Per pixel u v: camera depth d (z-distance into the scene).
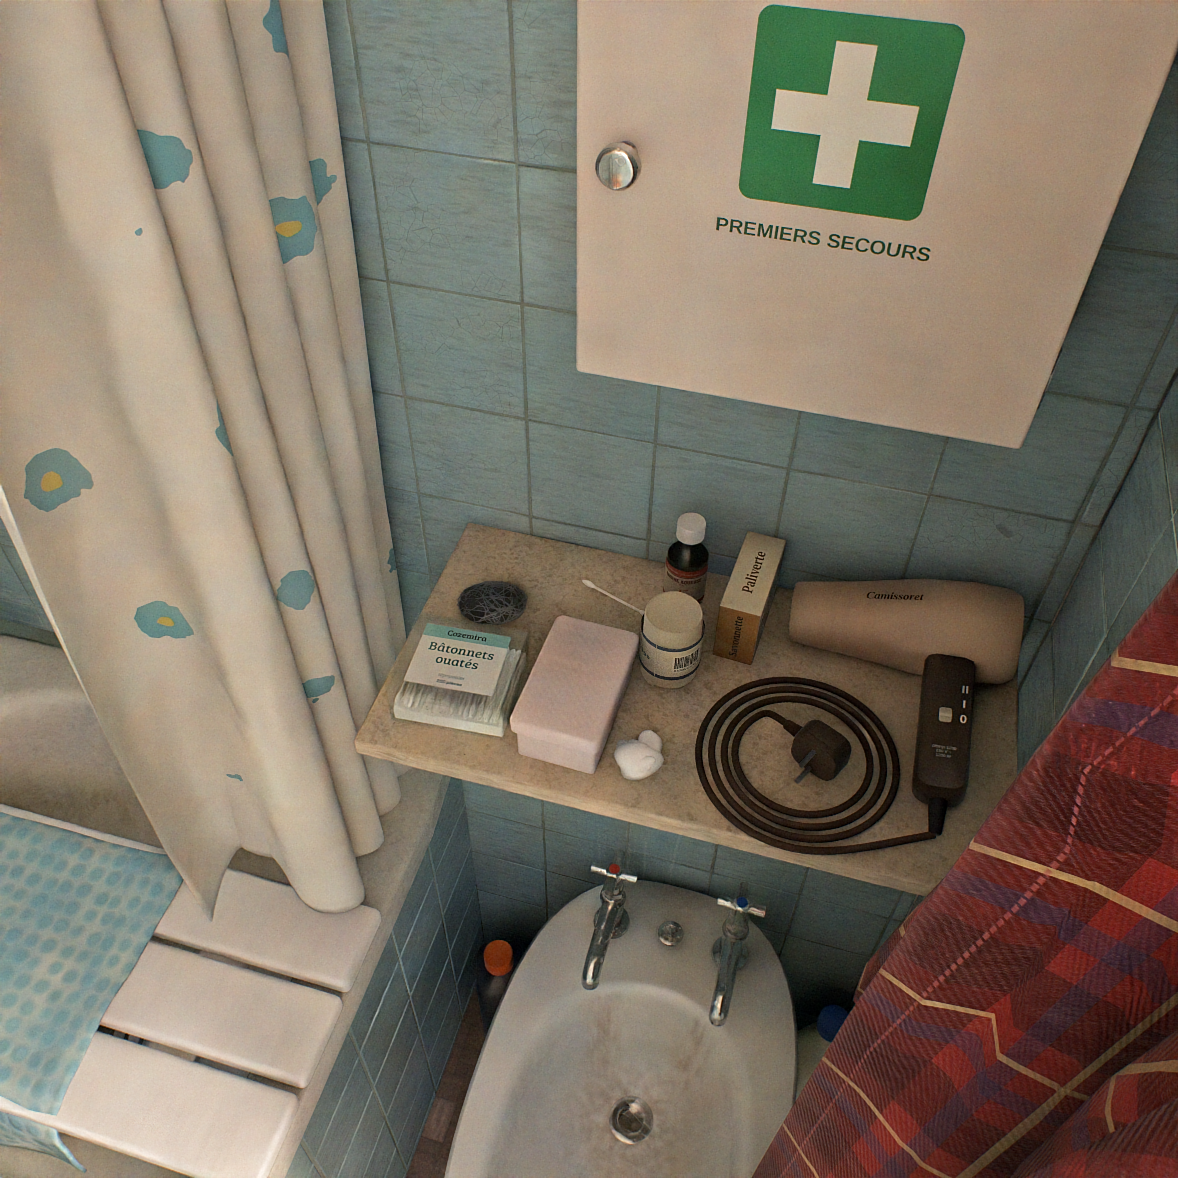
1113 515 0.784
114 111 0.490
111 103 0.487
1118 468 0.774
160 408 0.602
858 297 0.598
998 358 0.601
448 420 0.921
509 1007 1.262
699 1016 1.265
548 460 0.922
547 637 0.844
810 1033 1.420
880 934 1.337
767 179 0.564
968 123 0.518
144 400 0.599
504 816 1.386
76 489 0.686
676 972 1.293
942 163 0.534
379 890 1.124
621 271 0.628
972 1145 0.360
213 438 0.625
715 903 1.355
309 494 0.787
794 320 0.619
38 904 1.083
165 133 0.537
